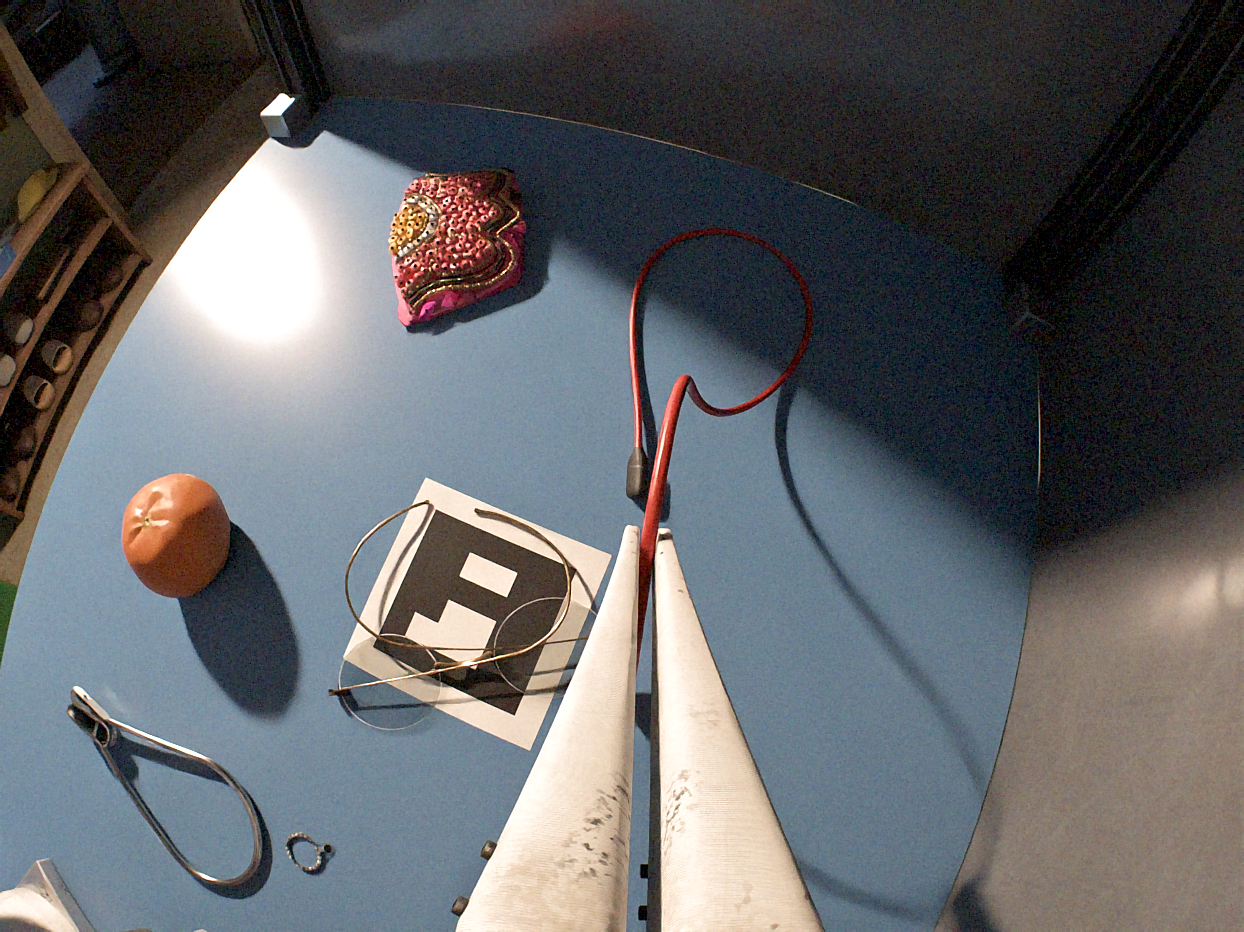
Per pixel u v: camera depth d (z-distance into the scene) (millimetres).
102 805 198
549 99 358
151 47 1607
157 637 240
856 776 233
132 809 202
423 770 230
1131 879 103
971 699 245
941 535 276
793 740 240
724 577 266
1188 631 135
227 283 320
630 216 339
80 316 1116
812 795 230
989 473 289
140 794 206
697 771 70
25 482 998
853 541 274
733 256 331
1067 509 252
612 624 104
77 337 1142
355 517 270
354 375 297
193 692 233
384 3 295
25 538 988
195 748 222
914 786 230
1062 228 260
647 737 240
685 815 63
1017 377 313
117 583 248
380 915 201
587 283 320
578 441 287
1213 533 135
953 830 220
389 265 323
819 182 351
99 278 1161
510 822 61
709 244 334
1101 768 155
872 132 296
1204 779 95
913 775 232
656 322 312
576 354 304
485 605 258
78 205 1035
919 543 274
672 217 340
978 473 289
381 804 223
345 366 299
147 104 1656
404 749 233
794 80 285
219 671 238
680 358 305
